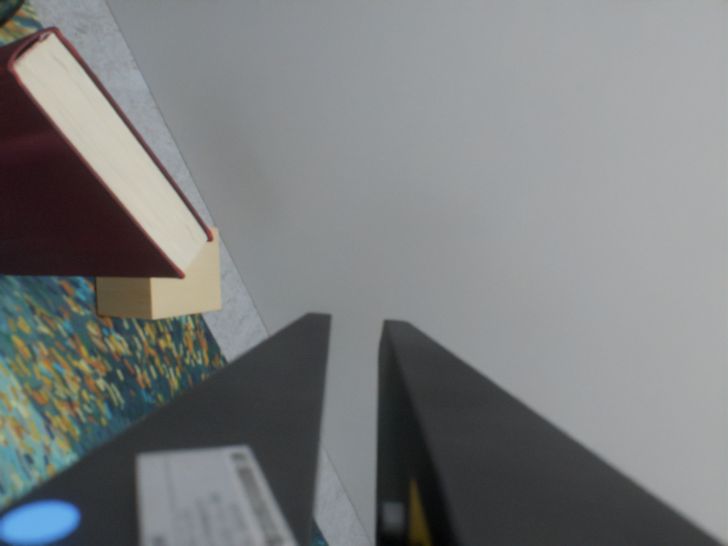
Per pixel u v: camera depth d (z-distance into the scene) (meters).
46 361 0.504
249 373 0.075
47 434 0.506
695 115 0.378
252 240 0.657
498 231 0.500
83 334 0.533
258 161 0.581
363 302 0.633
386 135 0.494
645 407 0.540
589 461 0.058
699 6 0.343
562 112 0.416
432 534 0.052
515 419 0.068
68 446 0.522
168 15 0.525
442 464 0.054
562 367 0.558
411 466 0.065
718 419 0.510
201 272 0.545
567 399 0.579
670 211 0.422
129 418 0.576
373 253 0.583
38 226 0.374
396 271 0.583
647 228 0.438
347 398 0.758
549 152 0.438
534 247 0.493
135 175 0.326
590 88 0.398
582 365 0.545
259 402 0.065
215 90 0.552
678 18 0.351
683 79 0.369
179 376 0.629
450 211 0.510
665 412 0.533
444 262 0.548
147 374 0.594
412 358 0.091
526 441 0.062
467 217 0.506
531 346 0.560
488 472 0.053
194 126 0.593
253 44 0.502
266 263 0.670
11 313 0.479
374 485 0.862
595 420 0.579
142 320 0.587
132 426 0.056
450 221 0.517
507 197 0.476
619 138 0.408
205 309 0.550
